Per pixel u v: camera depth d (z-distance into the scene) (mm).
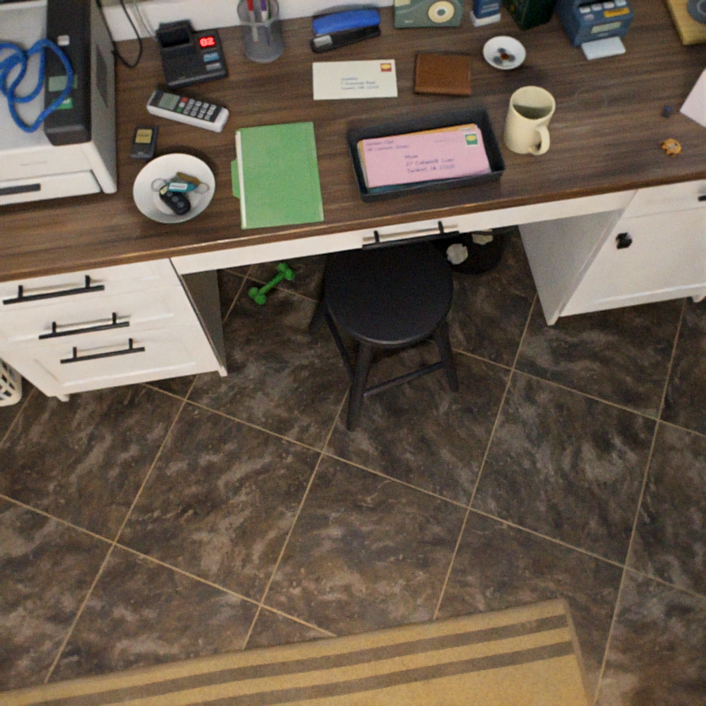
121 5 1322
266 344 2021
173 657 1706
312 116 1380
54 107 1144
